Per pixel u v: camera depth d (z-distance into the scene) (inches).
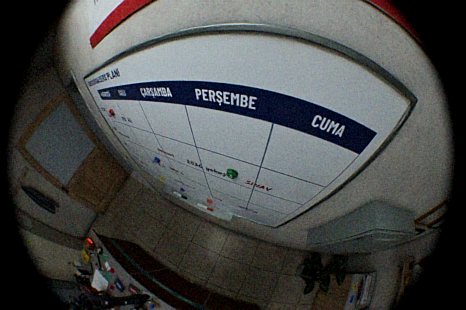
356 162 7.85
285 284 45.09
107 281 18.10
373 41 2.25
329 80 5.20
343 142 7.41
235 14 4.58
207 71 7.79
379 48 2.26
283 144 10.16
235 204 26.07
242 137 11.42
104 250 25.35
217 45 6.14
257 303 39.37
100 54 8.64
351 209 13.25
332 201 13.74
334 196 12.86
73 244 33.01
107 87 12.97
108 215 65.43
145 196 78.30
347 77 4.48
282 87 6.86
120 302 10.59
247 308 32.47
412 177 4.77
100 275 18.49
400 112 3.31
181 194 36.60
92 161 53.96
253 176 15.44
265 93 7.63
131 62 8.62
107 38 6.67
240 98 8.62
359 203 11.64
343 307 15.72
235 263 55.15
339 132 7.09
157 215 70.70
